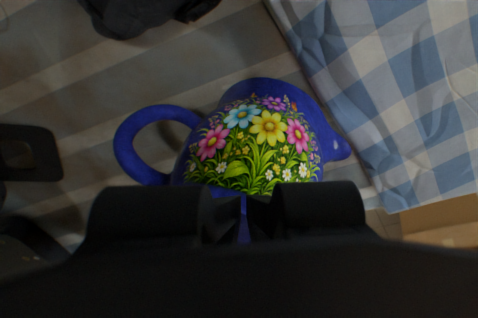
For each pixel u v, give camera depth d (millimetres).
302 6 224
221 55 248
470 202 1620
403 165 325
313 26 233
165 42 241
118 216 66
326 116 286
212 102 275
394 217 1790
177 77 260
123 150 208
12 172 307
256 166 191
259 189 188
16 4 223
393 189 347
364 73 258
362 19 231
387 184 342
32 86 264
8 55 247
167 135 298
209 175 185
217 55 248
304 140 224
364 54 248
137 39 240
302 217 76
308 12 227
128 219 66
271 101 236
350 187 83
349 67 254
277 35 238
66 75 258
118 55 248
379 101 275
